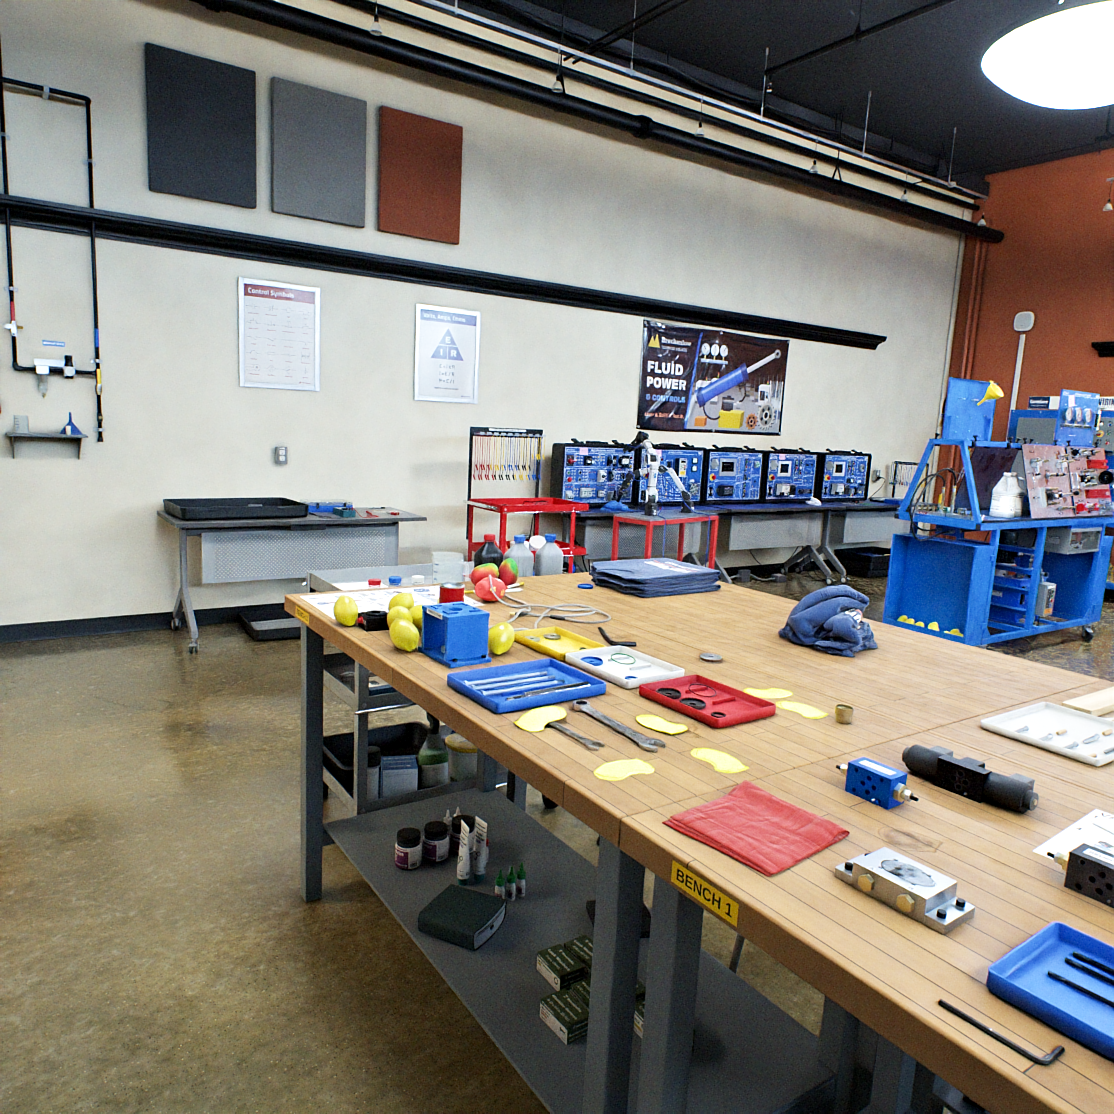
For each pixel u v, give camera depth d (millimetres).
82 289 4749
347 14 5305
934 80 6827
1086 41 3424
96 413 4887
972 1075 720
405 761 2807
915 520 5501
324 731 3725
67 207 4571
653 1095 1140
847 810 1169
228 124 4983
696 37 6285
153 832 2781
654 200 6874
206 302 5119
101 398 4889
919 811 1178
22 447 4711
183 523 4642
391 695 2650
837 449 8692
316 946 2235
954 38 6096
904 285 8871
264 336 5334
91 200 4653
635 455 6752
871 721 1539
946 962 840
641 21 6079
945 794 1238
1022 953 840
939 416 9580
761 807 1150
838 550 8698
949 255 9225
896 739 1459
